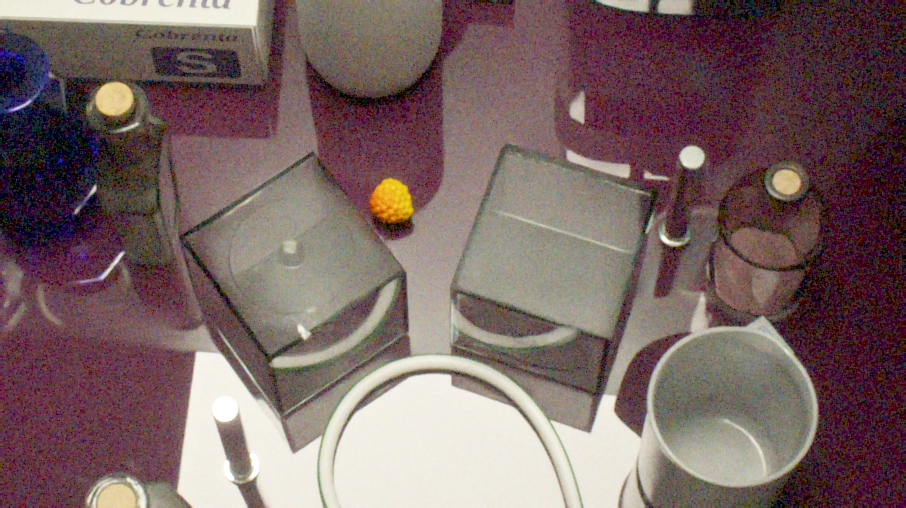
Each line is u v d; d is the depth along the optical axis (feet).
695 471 2.999
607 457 3.340
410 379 3.420
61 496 3.372
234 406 3.109
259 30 3.526
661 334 3.425
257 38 3.519
